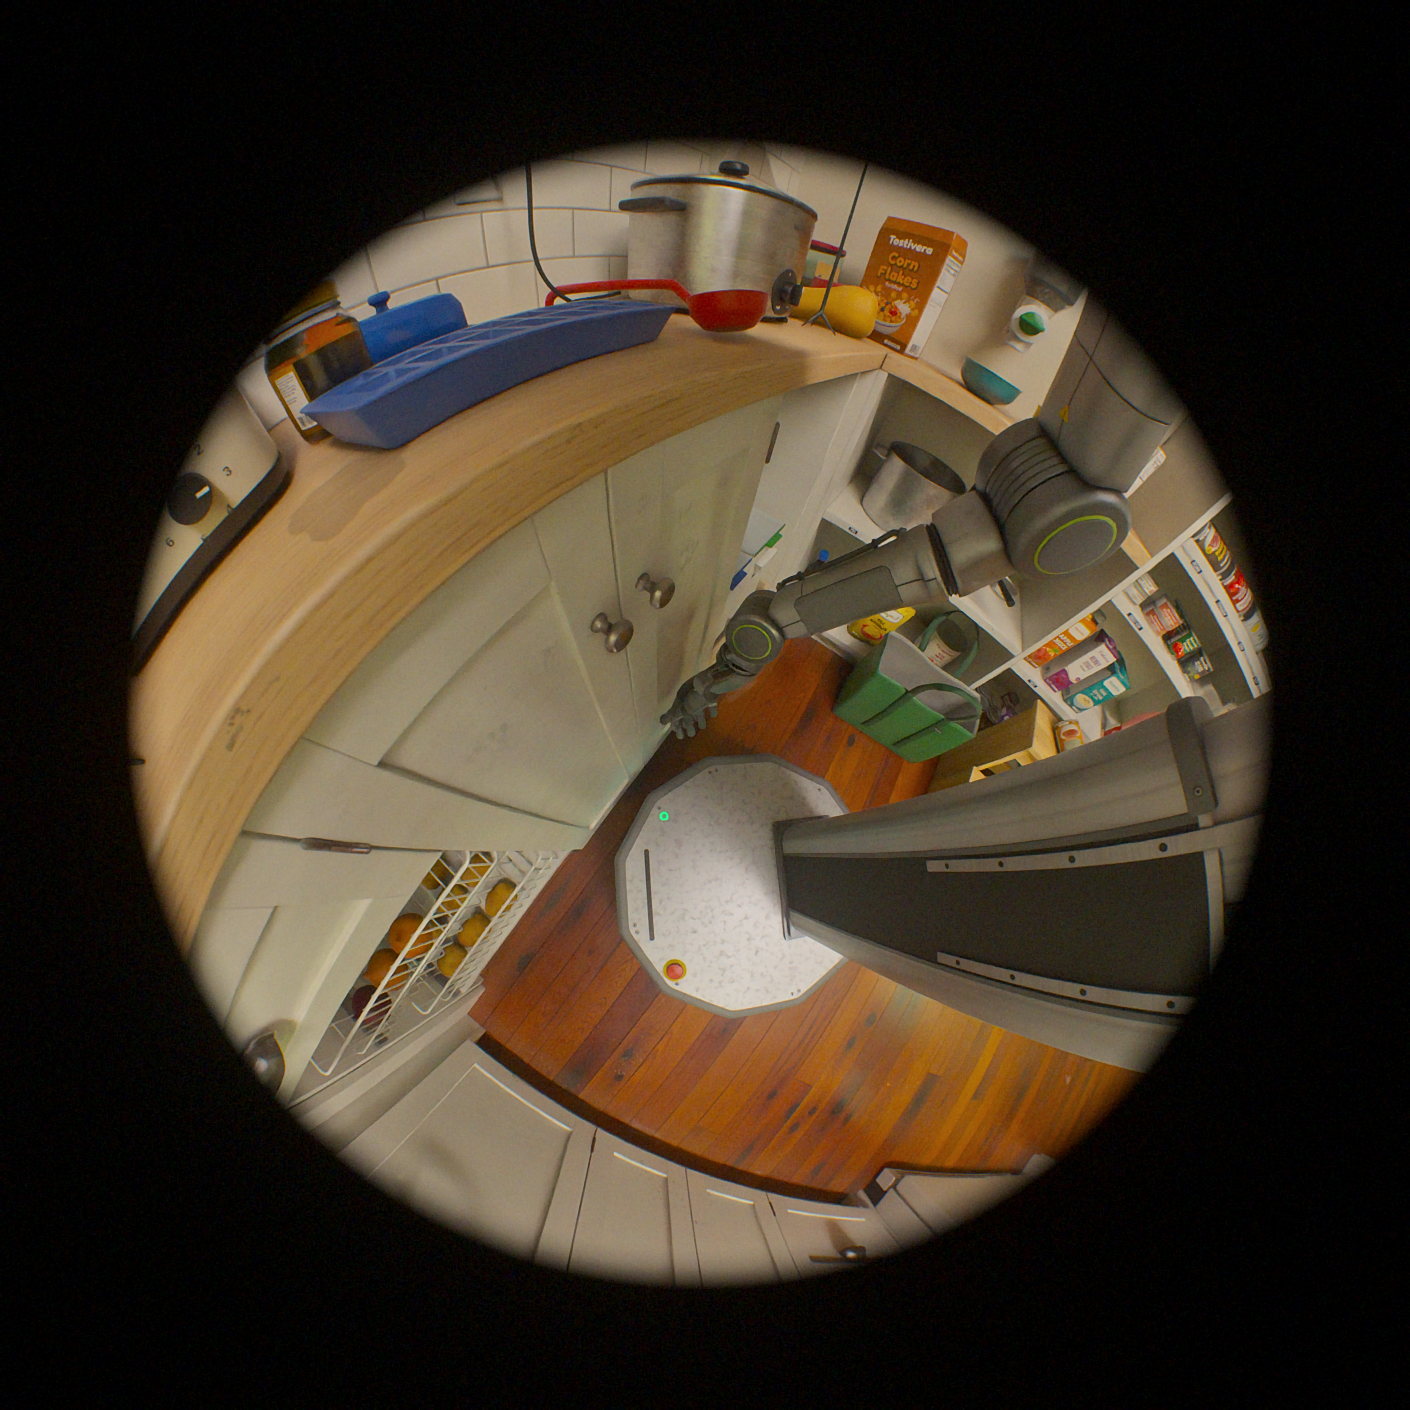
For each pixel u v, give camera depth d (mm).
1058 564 170
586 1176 331
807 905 535
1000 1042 691
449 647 152
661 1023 703
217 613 61
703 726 642
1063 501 128
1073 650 642
